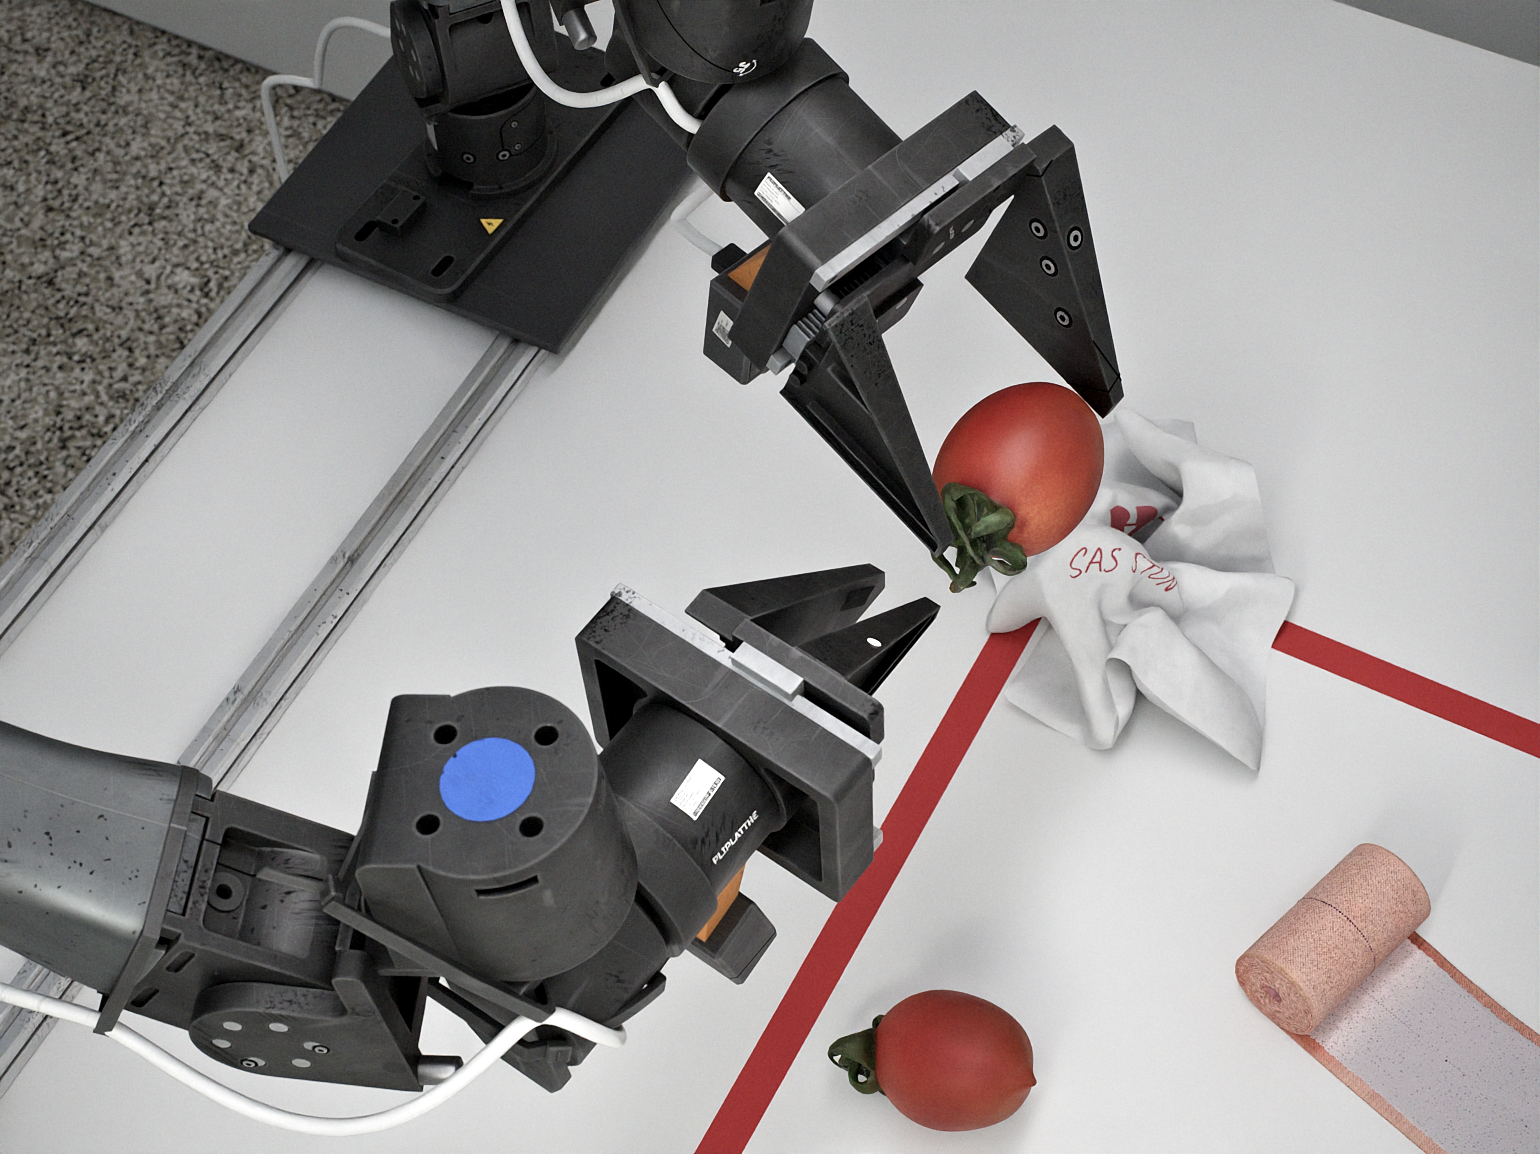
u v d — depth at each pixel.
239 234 2.357
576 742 0.697
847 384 0.861
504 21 1.231
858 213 0.847
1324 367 1.305
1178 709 1.146
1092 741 1.168
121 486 1.259
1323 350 1.311
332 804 1.170
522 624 1.224
